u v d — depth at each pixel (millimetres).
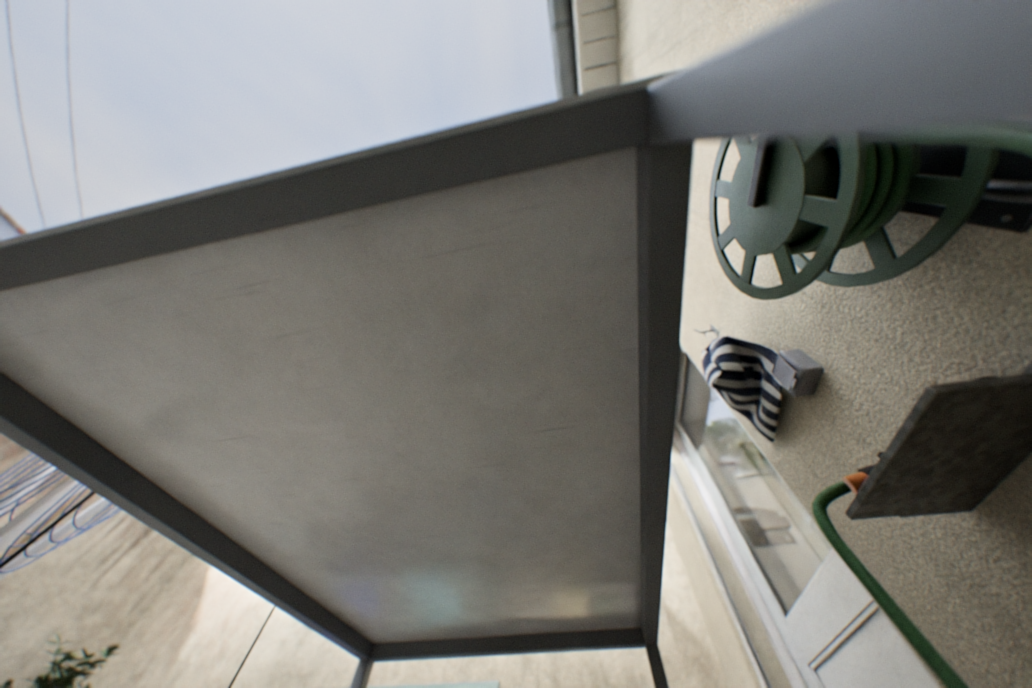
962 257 427
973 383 337
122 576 2260
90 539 2140
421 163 293
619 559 792
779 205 479
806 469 781
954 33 75
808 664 1162
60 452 525
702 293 1187
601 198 346
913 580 558
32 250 339
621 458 582
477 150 287
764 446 941
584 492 640
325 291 407
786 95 127
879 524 607
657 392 440
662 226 321
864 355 586
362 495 651
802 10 114
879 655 865
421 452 577
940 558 509
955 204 380
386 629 1073
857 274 514
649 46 1331
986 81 72
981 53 72
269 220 321
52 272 352
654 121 262
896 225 501
